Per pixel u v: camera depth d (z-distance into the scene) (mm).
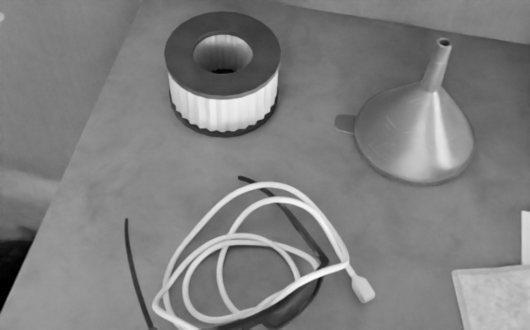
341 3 755
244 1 770
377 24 757
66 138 1076
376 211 619
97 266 578
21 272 572
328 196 627
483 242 605
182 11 757
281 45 733
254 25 663
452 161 634
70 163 637
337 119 675
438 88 604
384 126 634
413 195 631
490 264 593
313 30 748
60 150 1107
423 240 604
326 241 600
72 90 975
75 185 623
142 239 594
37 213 1299
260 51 644
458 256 596
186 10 758
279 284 575
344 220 613
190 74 624
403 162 629
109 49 890
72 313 554
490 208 626
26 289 564
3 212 1324
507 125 682
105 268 577
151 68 708
